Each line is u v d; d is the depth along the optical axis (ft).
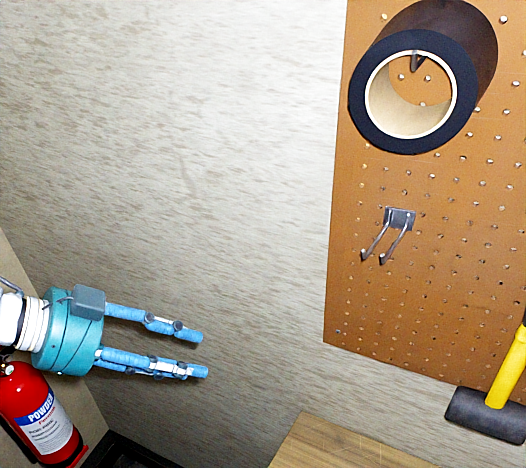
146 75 2.562
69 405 6.026
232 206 2.849
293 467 3.691
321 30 2.011
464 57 1.610
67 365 2.083
